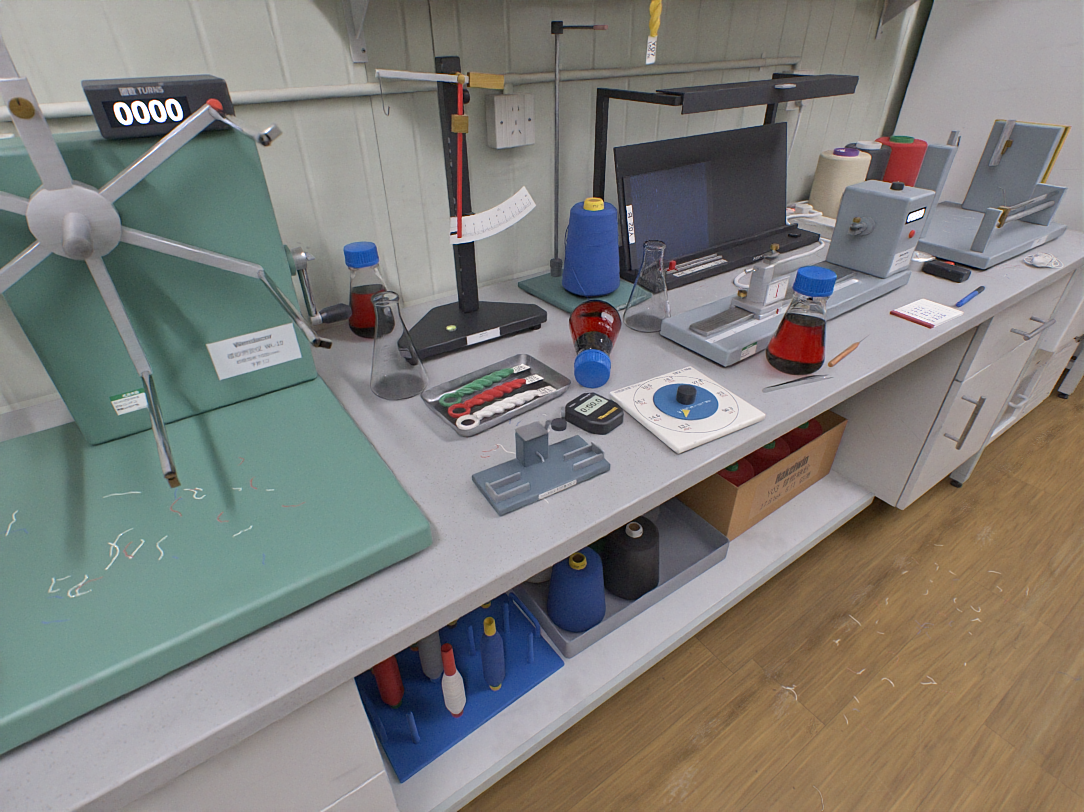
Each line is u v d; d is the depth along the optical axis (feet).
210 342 2.231
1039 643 4.492
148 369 2.009
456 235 2.926
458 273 3.128
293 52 2.706
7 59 1.491
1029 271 3.962
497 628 3.983
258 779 1.767
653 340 3.166
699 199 4.043
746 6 4.131
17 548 1.752
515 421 2.537
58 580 1.648
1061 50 4.586
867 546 5.336
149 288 2.033
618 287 3.666
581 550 3.922
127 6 2.318
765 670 4.330
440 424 2.524
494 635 3.313
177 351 2.178
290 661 1.591
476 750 3.354
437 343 2.939
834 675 4.291
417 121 3.176
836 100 5.211
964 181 5.400
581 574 3.750
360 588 1.794
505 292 3.752
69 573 1.669
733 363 2.879
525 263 4.037
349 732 1.921
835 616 4.714
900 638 4.541
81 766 1.370
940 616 4.704
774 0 4.256
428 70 3.087
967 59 5.087
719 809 3.570
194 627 1.515
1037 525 5.533
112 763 1.375
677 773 3.744
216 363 2.278
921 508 5.741
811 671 4.319
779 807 3.576
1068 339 5.369
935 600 4.833
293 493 1.944
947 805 3.575
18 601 1.589
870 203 3.461
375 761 2.087
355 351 3.096
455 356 3.038
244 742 1.660
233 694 1.514
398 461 2.313
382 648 1.662
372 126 3.053
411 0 2.890
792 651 4.457
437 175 3.380
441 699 3.569
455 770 3.265
